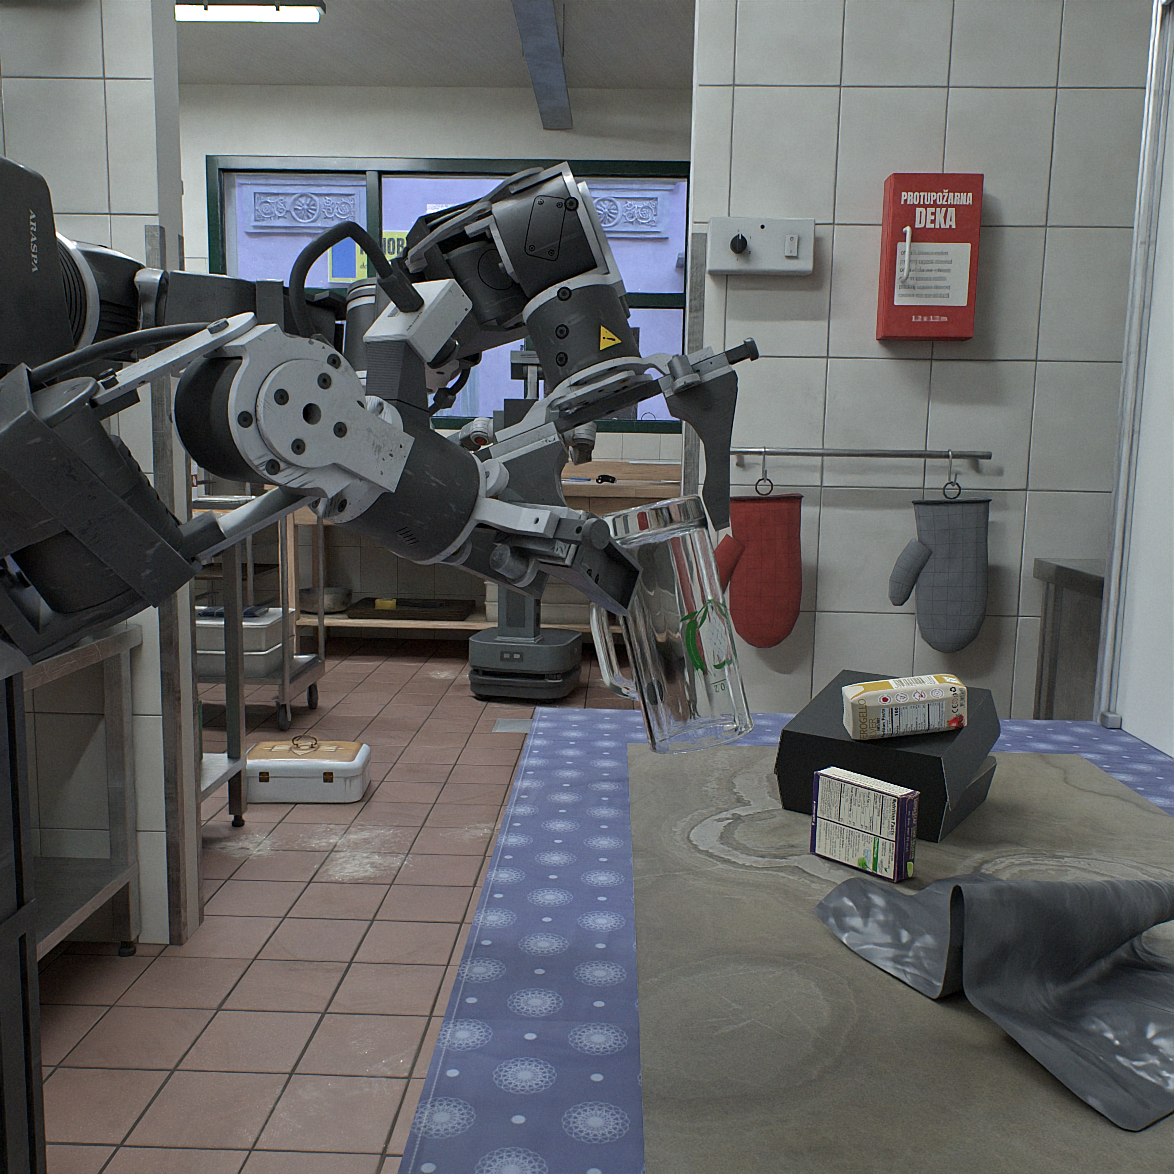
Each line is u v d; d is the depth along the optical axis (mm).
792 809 1049
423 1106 578
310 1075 1891
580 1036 649
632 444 5874
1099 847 970
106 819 2331
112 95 2133
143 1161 1662
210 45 5136
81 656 2013
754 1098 586
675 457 5876
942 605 2129
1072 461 2167
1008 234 2114
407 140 5703
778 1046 638
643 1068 612
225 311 758
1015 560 2197
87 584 401
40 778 2324
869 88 2087
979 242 2118
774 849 949
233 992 2168
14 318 614
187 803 2371
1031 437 2165
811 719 1051
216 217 5786
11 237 610
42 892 2141
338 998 2154
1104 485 2172
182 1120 1762
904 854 878
